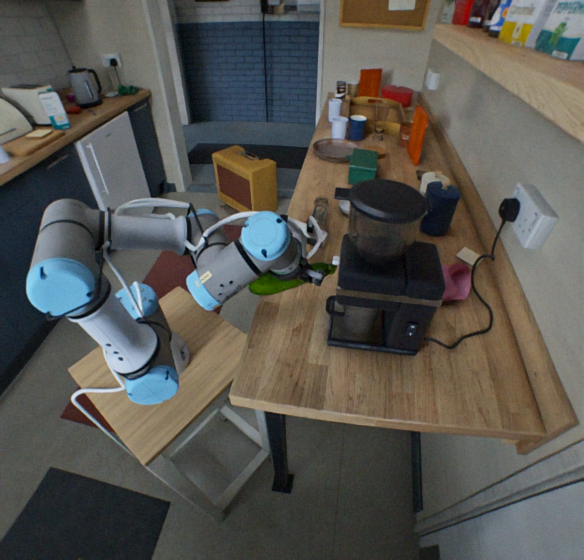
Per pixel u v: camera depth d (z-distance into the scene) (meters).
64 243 0.357
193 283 0.456
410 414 0.576
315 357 0.666
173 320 0.823
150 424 0.631
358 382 0.625
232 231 2.468
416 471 1.242
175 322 0.819
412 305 0.554
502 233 0.845
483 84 1.024
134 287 0.616
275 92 3.935
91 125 1.768
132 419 0.637
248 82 3.890
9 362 1.467
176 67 3.708
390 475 1.292
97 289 0.378
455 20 1.255
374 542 1.117
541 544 0.543
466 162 1.155
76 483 1.236
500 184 0.873
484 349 0.671
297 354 0.671
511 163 0.814
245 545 1.112
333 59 1.981
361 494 1.243
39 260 0.332
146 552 1.082
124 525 1.139
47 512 1.162
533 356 0.614
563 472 0.501
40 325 1.641
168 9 3.275
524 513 0.592
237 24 3.428
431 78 1.600
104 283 0.403
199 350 0.762
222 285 0.452
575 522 0.483
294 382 0.626
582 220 0.540
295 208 1.046
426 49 1.842
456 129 1.285
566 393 0.530
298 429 1.445
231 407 1.518
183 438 0.654
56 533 1.117
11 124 1.579
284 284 0.694
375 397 0.602
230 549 1.102
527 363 0.631
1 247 1.371
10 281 1.435
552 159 0.638
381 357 0.664
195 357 0.748
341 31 1.856
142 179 2.405
